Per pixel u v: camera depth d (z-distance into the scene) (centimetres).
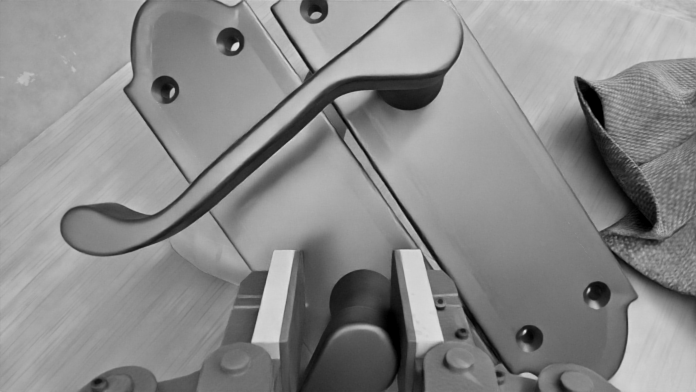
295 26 15.5
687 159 24.9
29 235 28.8
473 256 15.9
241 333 10.6
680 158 25.2
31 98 32.6
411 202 15.8
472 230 15.8
